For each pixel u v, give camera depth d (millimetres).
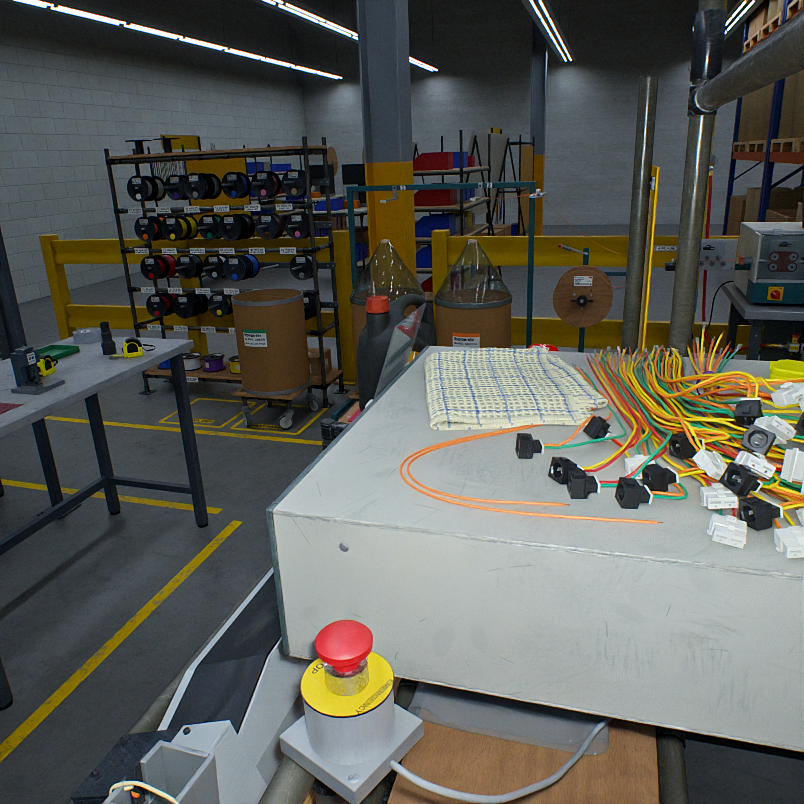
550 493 538
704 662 462
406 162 4265
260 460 3625
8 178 8088
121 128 9897
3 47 7878
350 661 439
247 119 13256
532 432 657
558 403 692
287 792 456
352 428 685
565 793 624
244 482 3381
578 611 478
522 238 4147
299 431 3994
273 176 4219
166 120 10877
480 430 667
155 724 748
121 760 699
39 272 8641
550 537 476
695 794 1639
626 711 495
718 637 453
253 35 13395
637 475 526
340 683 450
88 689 2059
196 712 683
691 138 794
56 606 2464
